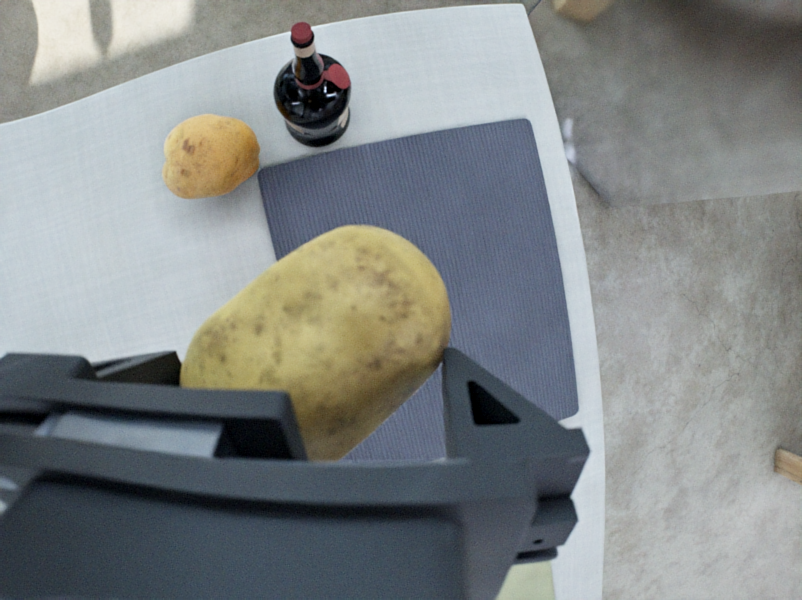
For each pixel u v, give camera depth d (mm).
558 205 418
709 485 1520
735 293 1397
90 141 347
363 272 110
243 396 76
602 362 1339
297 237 386
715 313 1391
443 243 404
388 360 110
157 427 71
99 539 51
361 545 54
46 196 347
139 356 119
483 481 59
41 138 338
